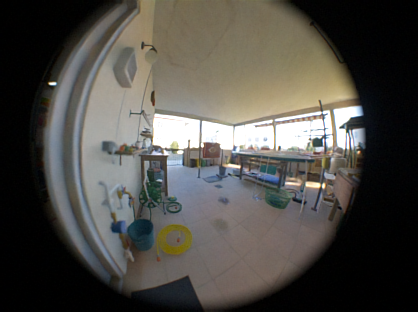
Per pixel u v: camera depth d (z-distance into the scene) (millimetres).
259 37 616
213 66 1338
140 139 1411
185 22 572
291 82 1173
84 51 141
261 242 497
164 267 328
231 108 3202
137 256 359
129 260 300
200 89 2150
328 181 1038
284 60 794
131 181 881
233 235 666
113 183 468
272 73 1163
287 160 1268
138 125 1202
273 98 1981
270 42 623
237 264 347
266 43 662
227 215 1015
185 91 2262
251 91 1935
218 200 1421
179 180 2331
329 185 629
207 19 531
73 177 169
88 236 161
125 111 664
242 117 4081
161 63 1245
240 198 1427
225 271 306
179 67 1386
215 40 815
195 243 597
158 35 709
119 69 333
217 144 2905
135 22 279
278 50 684
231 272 290
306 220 500
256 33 578
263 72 1218
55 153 124
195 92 2306
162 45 881
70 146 170
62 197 122
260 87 1688
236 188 1862
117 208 445
